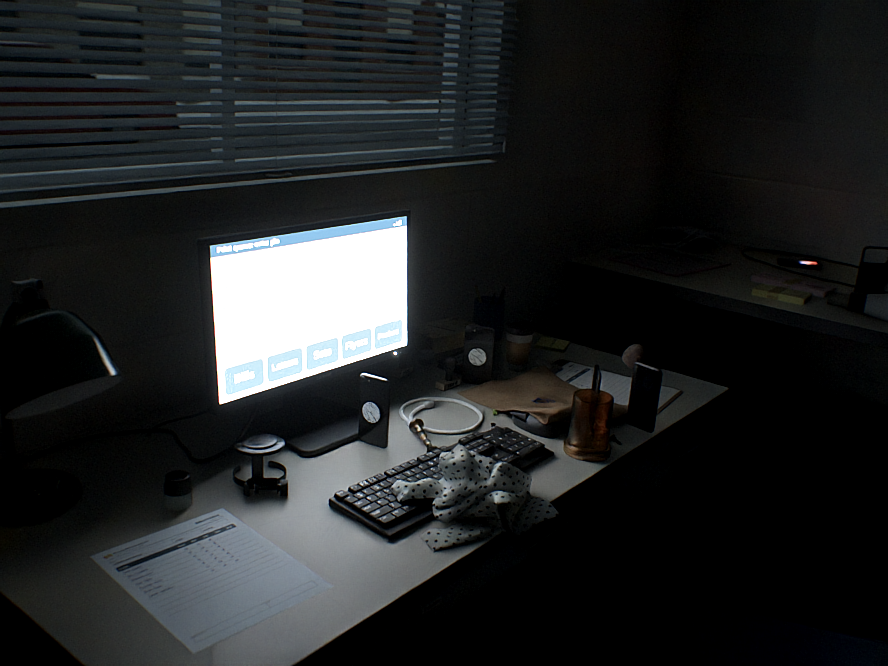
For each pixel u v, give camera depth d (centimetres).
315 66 180.7
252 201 181.3
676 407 192.9
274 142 177.8
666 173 327.0
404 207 218.6
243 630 111.3
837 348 300.4
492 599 214.1
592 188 288.8
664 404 193.3
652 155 316.6
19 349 116.5
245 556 127.1
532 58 245.3
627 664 223.1
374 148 200.1
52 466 149.3
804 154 294.6
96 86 145.5
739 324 320.7
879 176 281.5
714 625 163.6
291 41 174.8
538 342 227.4
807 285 252.0
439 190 227.6
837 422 295.3
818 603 254.1
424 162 213.8
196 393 182.0
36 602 114.1
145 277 166.0
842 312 232.2
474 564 133.4
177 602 115.9
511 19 228.1
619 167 299.6
